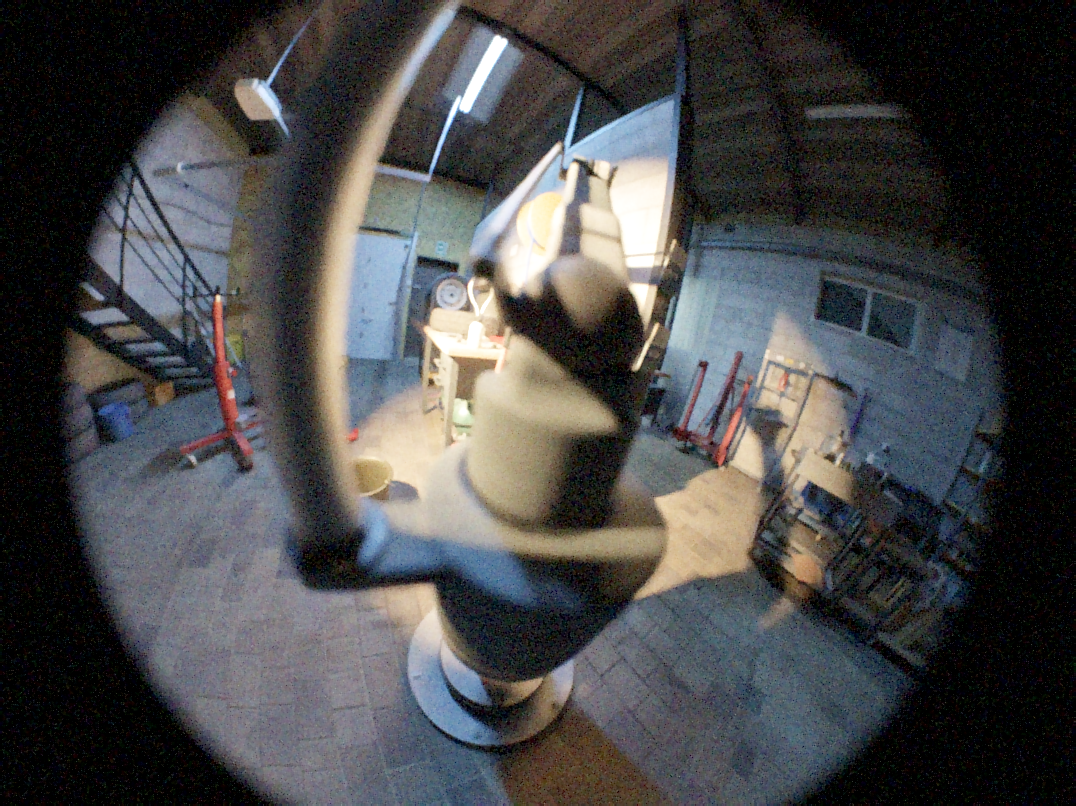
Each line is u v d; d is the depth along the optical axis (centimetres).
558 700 40.4
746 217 203.7
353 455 134.6
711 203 222.6
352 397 215.4
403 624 56.6
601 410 19.0
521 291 19.4
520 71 95.4
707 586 88.6
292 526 11.4
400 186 278.5
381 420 188.9
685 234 259.2
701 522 141.9
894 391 80.5
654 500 26.9
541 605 12.9
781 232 168.8
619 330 17.1
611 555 17.9
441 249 369.8
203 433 78.5
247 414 122.5
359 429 165.4
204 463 63.0
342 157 5.1
